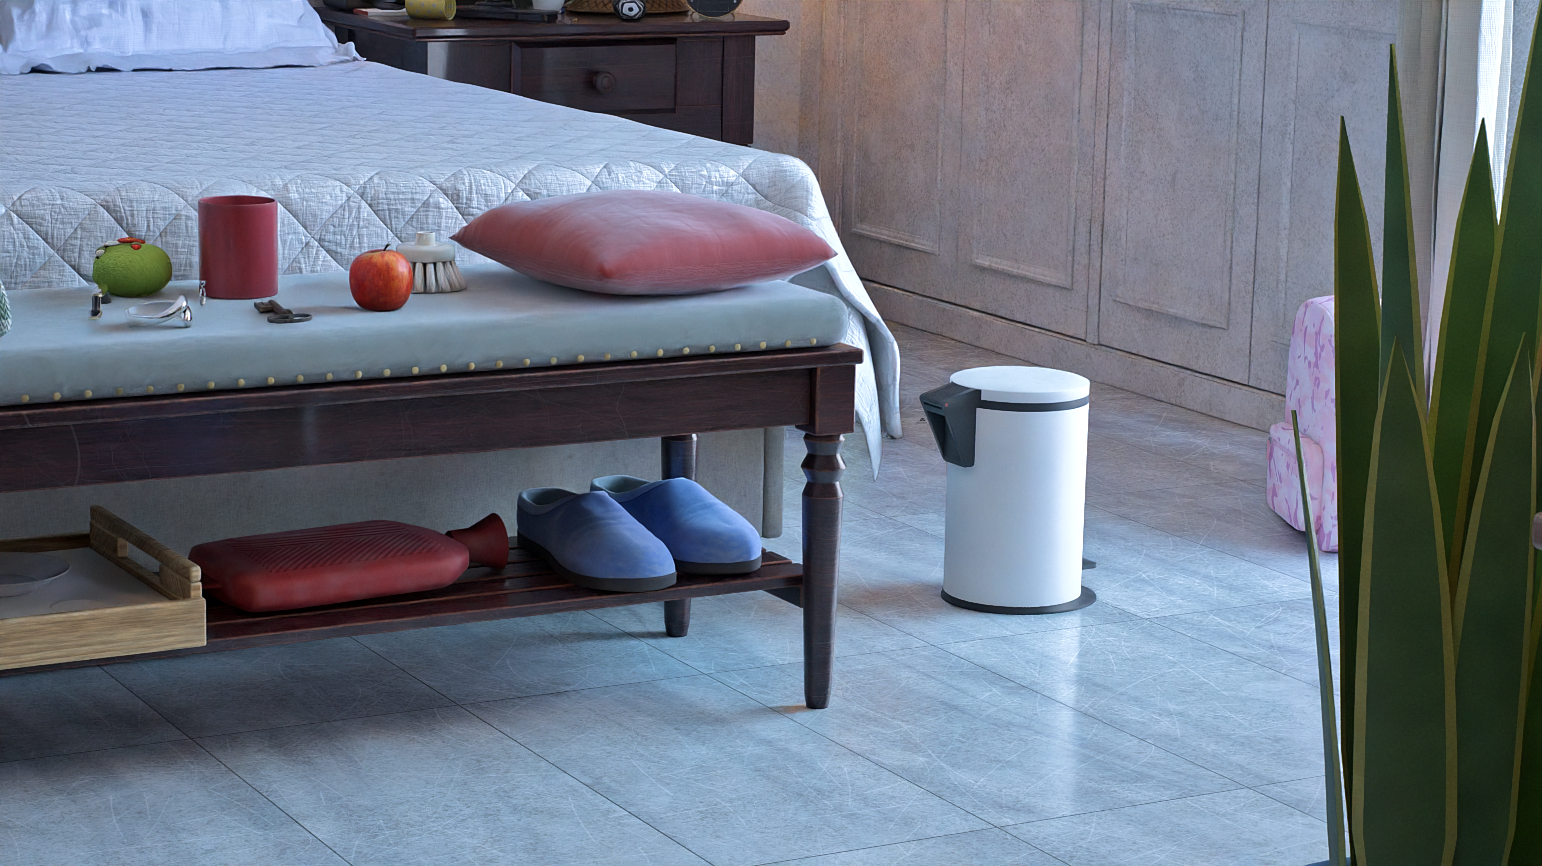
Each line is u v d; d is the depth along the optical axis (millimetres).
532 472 3824
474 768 3289
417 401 3230
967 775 3303
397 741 3375
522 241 3419
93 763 3278
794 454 4855
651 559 3416
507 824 3116
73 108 4329
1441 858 2097
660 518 3564
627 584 3409
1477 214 2173
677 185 3826
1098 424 5135
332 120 4252
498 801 3186
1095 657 3761
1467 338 2183
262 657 3682
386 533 3440
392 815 3136
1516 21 4553
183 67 4892
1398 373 1985
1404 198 2027
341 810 3147
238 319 3218
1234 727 3493
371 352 3183
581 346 3293
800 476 4703
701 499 3571
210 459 3136
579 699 3543
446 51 5460
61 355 3039
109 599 3228
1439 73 4436
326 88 4677
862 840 3093
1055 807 3206
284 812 3137
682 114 5702
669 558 3441
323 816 3128
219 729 3403
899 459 4836
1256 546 4331
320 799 3179
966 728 3467
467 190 3694
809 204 3863
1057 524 3939
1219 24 5142
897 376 3902
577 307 3336
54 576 3253
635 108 5637
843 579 4102
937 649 3781
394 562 3348
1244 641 3847
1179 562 4232
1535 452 2030
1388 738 2075
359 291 3272
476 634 3801
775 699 3560
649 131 4161
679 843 3072
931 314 5945
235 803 3161
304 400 3150
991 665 3717
